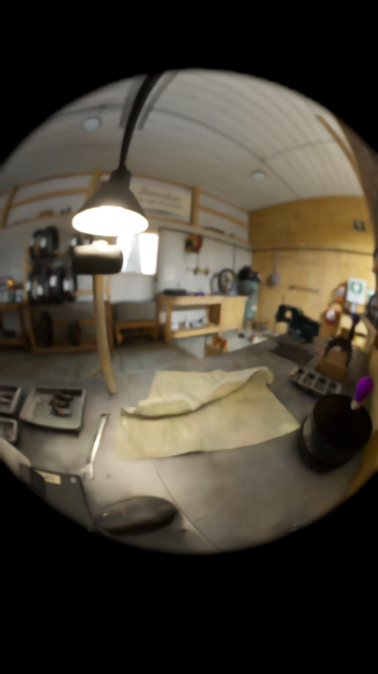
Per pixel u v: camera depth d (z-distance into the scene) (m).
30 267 1.306
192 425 0.253
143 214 0.224
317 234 2.328
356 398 0.133
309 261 2.665
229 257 3.768
